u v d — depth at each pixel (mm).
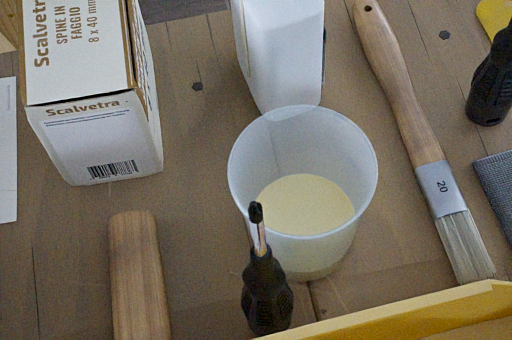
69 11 447
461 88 523
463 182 493
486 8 548
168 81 536
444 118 514
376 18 538
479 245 465
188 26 556
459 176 495
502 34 444
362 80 529
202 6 1566
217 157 509
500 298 416
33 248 487
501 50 446
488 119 498
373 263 472
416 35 543
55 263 482
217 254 479
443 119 513
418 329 432
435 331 445
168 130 519
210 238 484
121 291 447
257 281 387
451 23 546
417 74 530
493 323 451
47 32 441
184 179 503
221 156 509
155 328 435
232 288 469
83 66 430
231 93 530
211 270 475
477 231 470
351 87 527
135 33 455
